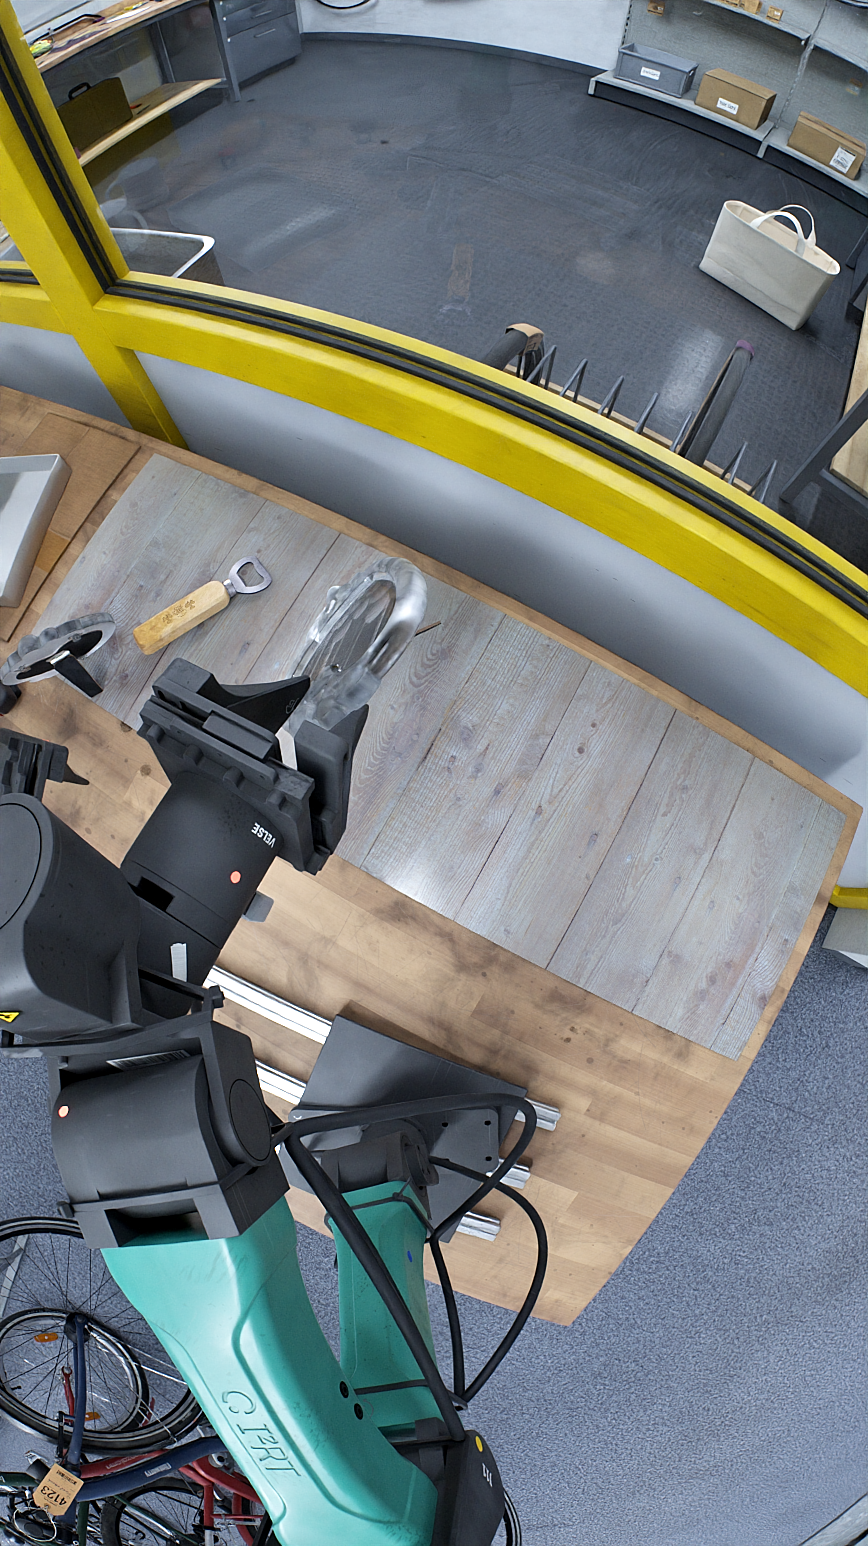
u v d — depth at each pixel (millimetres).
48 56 979
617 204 1789
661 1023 576
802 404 1628
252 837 248
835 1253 1215
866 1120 1288
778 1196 1256
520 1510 1018
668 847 604
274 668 625
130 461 668
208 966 236
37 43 918
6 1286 1127
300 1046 568
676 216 1791
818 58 1269
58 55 961
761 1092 1308
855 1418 1050
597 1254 533
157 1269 149
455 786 610
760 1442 1060
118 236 816
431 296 1659
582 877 598
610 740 619
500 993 581
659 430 1584
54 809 599
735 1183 1266
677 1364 1158
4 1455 904
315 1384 146
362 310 1645
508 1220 541
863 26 887
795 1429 1064
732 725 626
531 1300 304
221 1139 176
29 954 143
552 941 588
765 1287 1203
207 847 235
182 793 244
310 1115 523
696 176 1871
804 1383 1115
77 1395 686
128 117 1697
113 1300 1163
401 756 613
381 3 1832
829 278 1413
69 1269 1173
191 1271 149
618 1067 570
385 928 589
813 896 597
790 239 1463
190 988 203
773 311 1672
